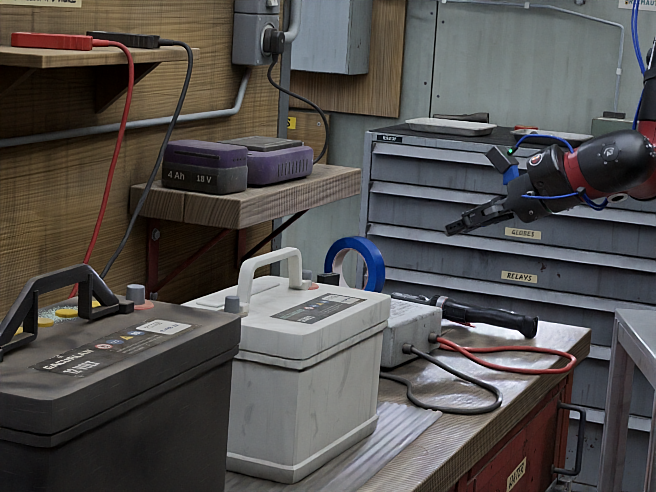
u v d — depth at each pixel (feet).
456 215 11.363
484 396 6.101
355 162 13.338
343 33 12.522
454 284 11.386
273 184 6.913
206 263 7.482
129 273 6.745
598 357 10.958
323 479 4.910
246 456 4.895
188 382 4.051
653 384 7.613
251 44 7.382
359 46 12.788
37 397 3.365
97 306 4.172
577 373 11.145
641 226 10.761
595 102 12.315
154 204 6.568
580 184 6.902
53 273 3.883
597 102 12.308
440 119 12.088
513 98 12.613
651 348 7.775
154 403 3.870
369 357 5.308
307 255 13.693
